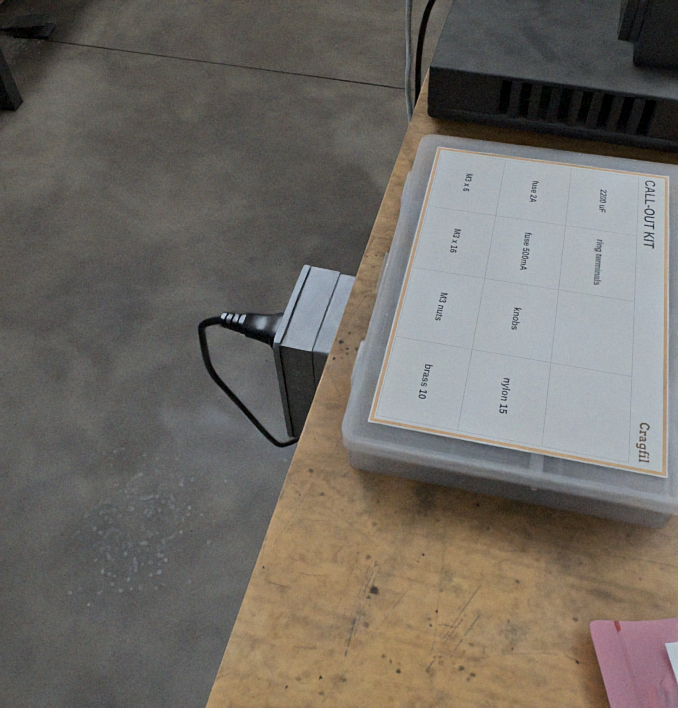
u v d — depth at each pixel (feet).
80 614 3.985
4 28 7.066
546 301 1.279
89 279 5.282
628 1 1.481
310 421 1.284
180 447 4.513
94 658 3.857
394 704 1.032
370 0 7.065
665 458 1.108
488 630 1.081
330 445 1.257
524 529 1.162
